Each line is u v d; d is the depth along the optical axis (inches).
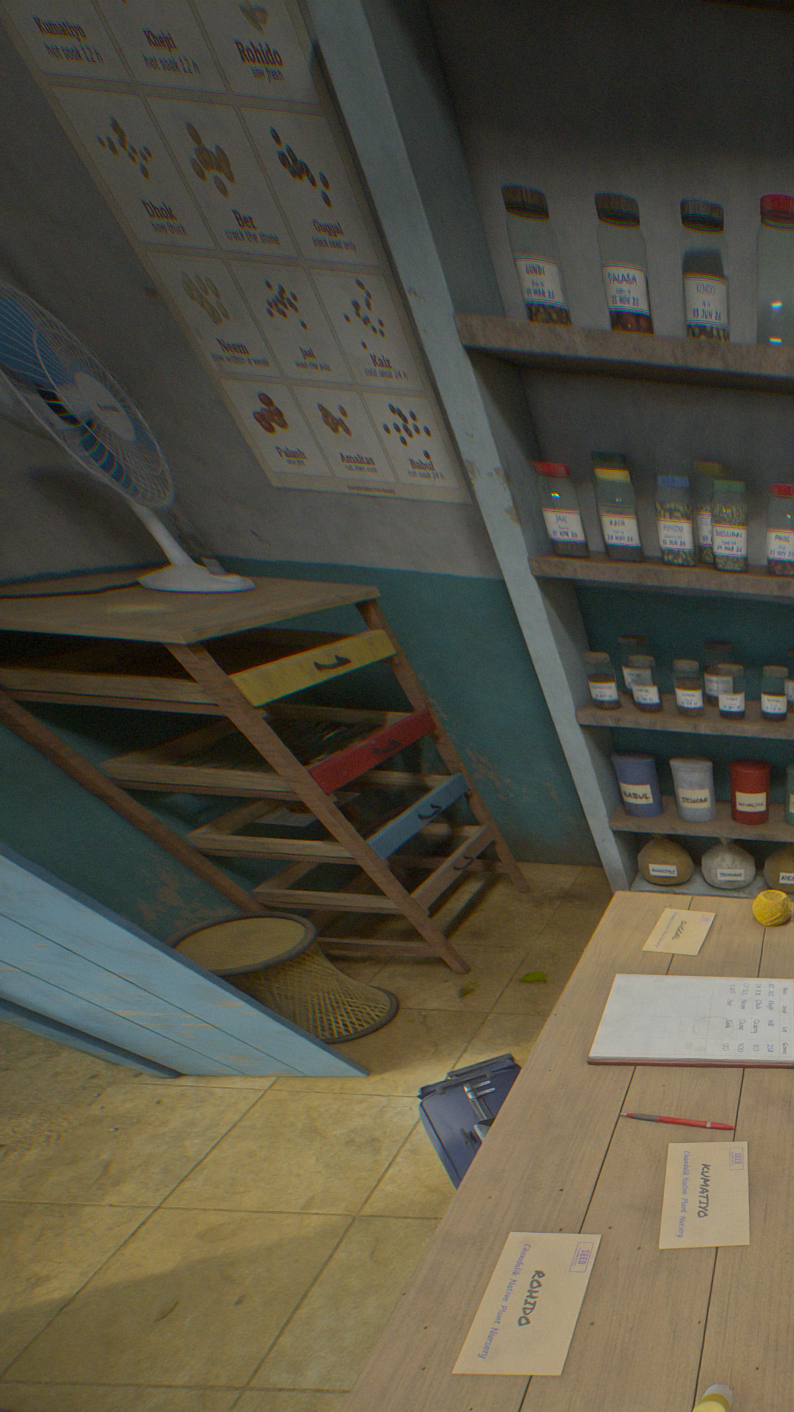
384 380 43.06
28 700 39.92
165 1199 46.82
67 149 34.79
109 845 47.39
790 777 66.58
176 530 50.22
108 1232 44.57
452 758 62.96
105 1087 54.19
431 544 52.36
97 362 35.74
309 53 31.83
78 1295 41.28
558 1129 22.28
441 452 46.61
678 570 46.05
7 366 32.99
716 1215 20.01
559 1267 18.36
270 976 50.42
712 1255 19.08
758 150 34.10
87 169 35.35
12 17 31.19
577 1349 16.79
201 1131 51.50
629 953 30.65
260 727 40.42
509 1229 19.26
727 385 41.32
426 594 56.08
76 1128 50.89
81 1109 52.25
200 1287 42.15
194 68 32.32
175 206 36.45
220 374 43.05
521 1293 17.71
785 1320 17.76
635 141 33.96
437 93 31.74
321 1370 38.90
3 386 32.72
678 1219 19.81
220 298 39.76
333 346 41.60
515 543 45.16
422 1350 16.51
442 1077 57.77
